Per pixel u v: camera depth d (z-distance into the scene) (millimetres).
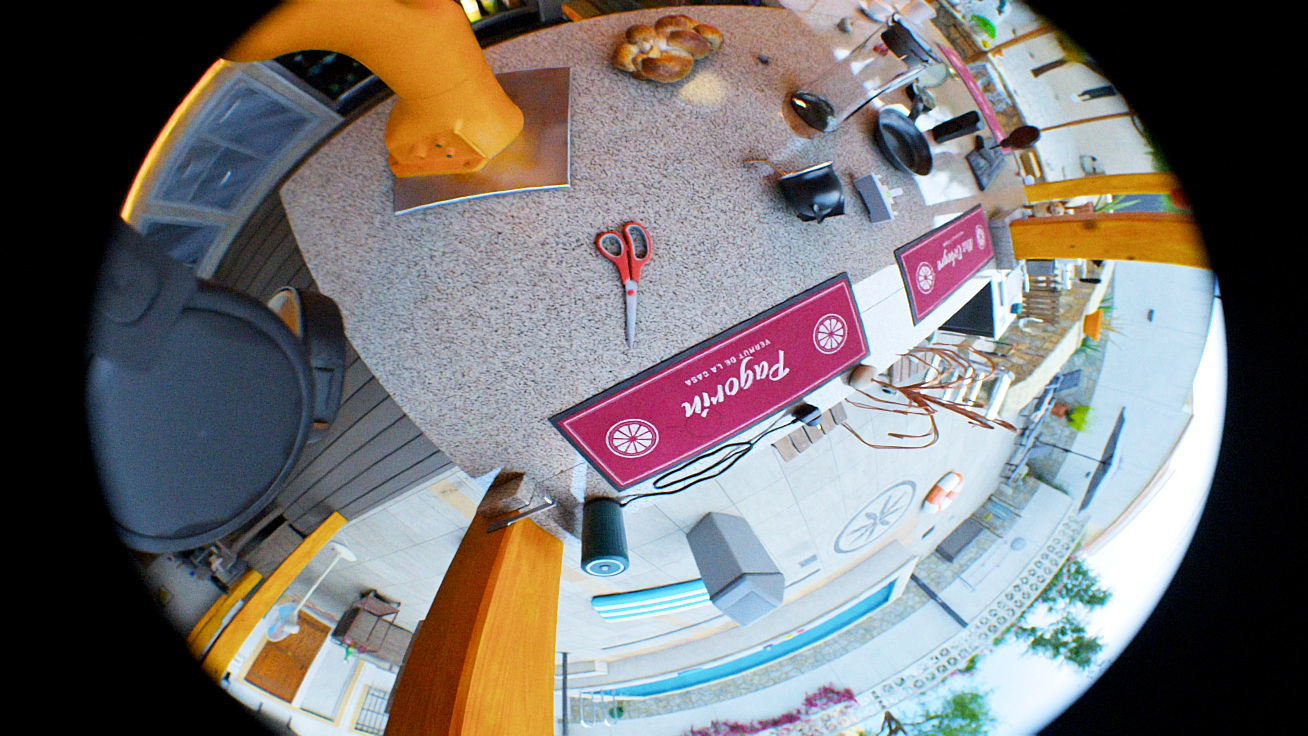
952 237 457
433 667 127
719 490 1742
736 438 496
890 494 2320
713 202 365
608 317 393
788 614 2707
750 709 2672
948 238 456
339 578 1499
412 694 88
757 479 1776
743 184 362
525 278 355
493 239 329
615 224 354
